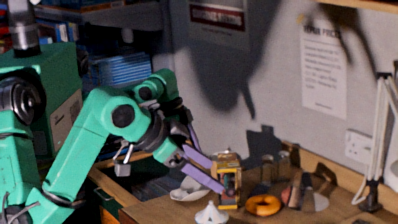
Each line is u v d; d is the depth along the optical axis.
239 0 2.041
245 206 1.771
